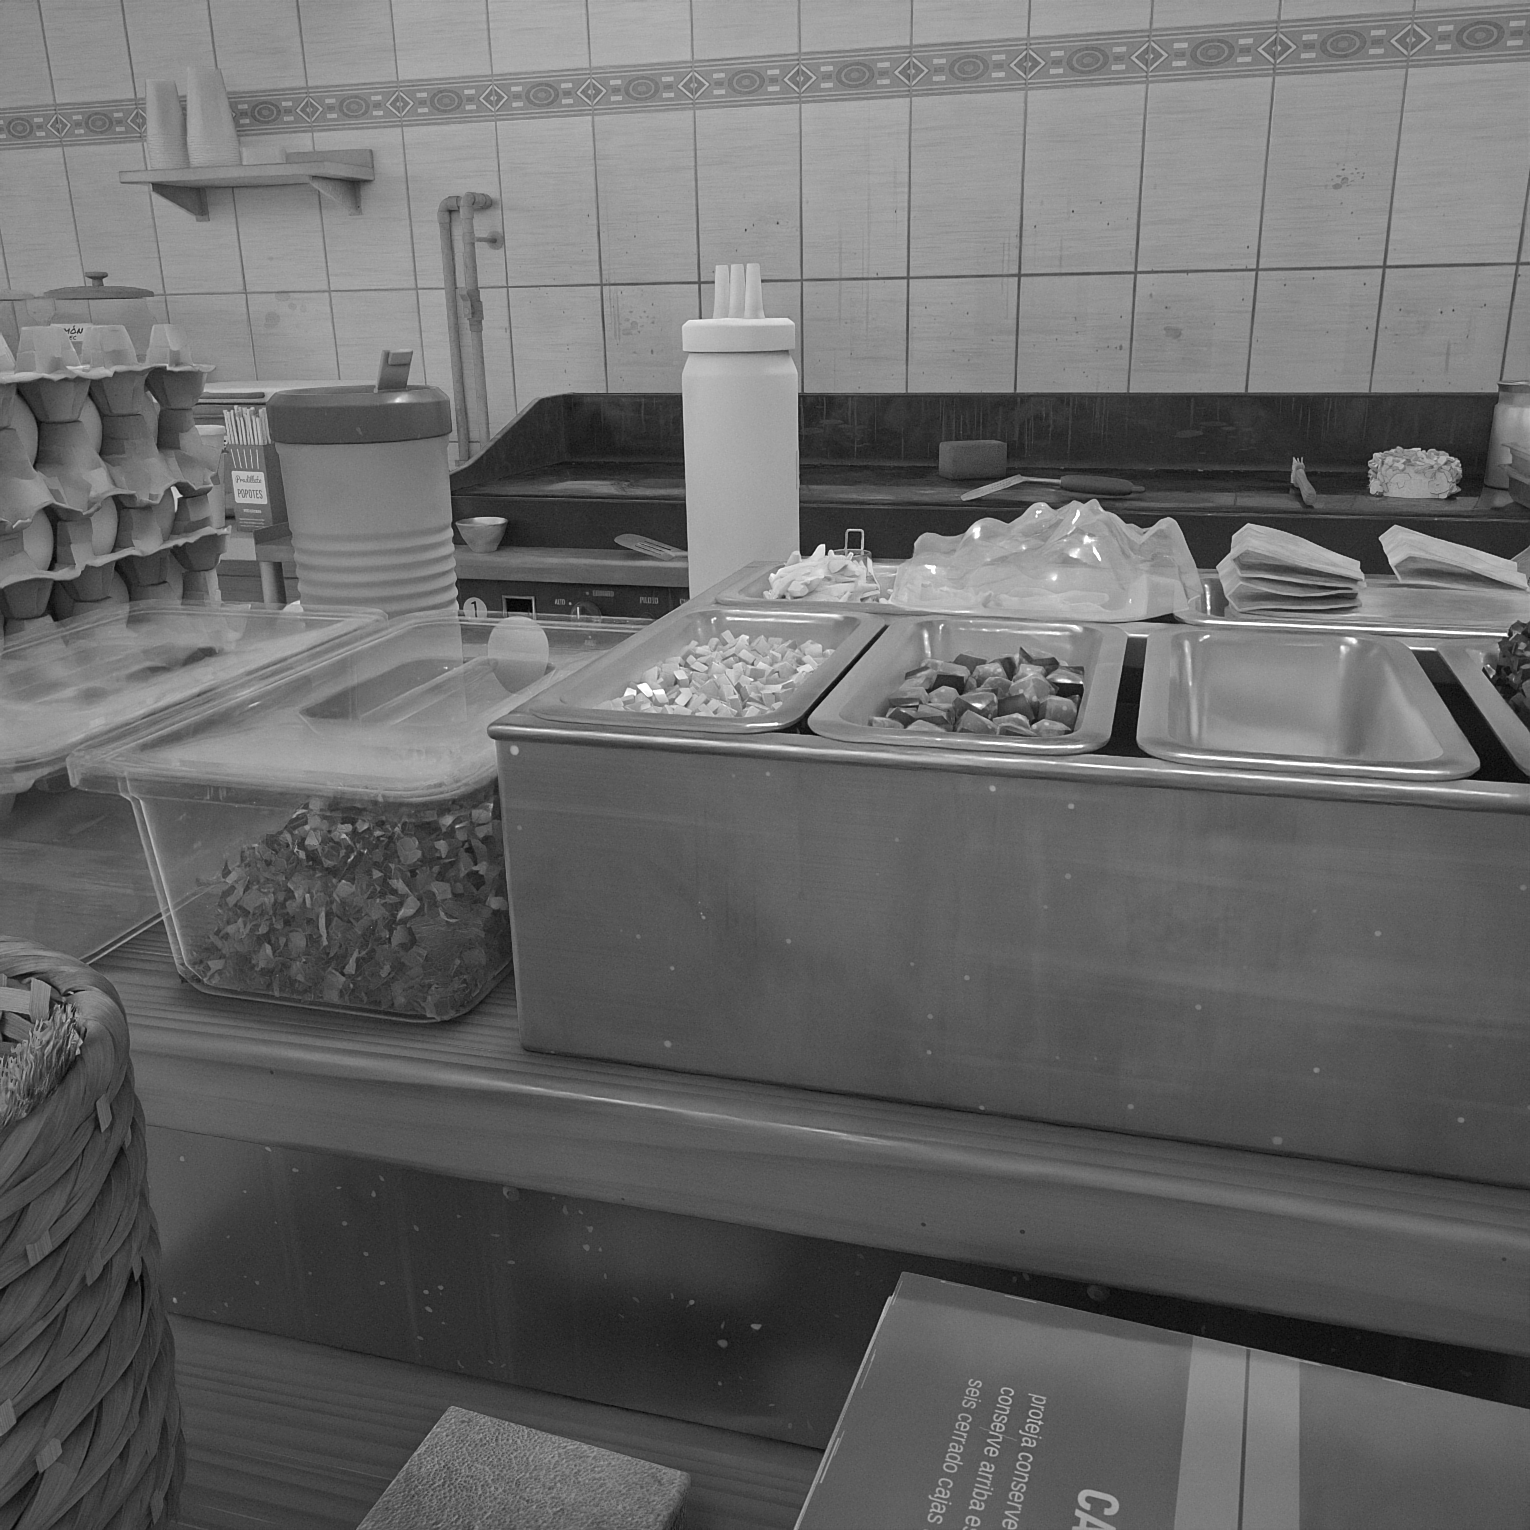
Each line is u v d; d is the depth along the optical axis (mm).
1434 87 2201
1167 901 414
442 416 794
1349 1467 336
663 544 2086
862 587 645
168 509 825
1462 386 2319
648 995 476
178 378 833
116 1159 380
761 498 804
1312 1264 416
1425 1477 333
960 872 429
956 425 2463
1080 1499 329
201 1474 528
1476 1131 409
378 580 790
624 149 2581
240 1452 538
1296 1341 459
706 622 605
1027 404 2418
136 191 2885
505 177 2660
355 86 2687
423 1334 570
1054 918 425
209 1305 600
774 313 2597
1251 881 405
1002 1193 438
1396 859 391
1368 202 2275
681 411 2595
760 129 2503
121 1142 372
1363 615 576
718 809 446
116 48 2799
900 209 2479
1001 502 2034
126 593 834
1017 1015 439
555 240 2671
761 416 789
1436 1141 414
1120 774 405
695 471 810
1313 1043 415
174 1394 421
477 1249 547
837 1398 520
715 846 451
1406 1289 410
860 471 2433
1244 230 2337
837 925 447
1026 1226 439
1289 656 545
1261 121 2281
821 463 2547
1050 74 2346
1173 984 421
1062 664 558
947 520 1965
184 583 884
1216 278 2372
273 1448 540
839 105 2454
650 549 2043
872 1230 456
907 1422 352
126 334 777
